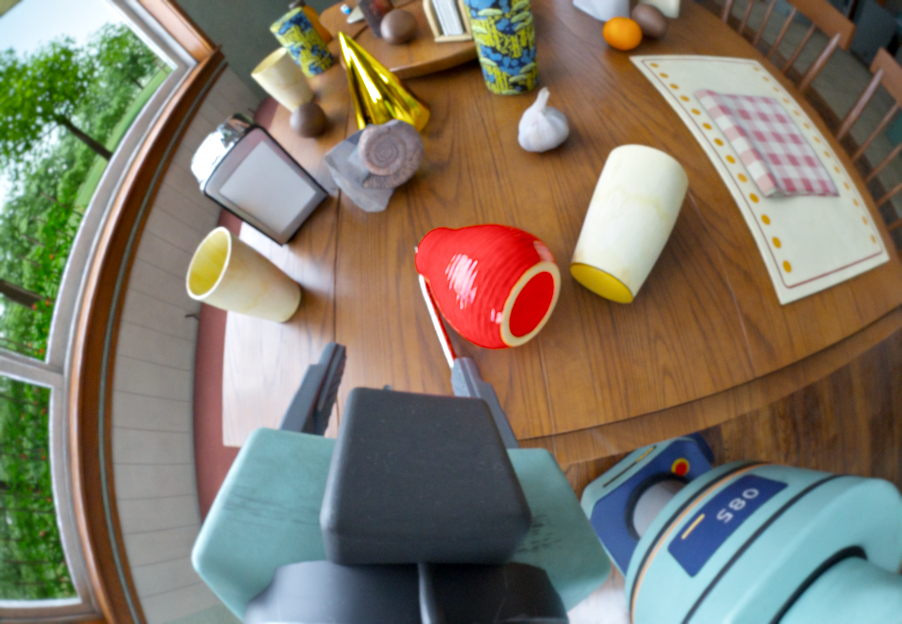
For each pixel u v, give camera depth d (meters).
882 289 0.139
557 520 0.060
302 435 0.073
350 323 0.323
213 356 0.797
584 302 0.264
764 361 0.195
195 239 0.905
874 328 0.156
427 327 0.298
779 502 0.158
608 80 0.331
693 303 0.233
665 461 0.592
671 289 0.243
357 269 0.341
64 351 0.460
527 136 0.296
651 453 0.640
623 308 0.252
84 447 0.395
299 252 0.377
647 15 0.298
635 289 0.214
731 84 0.271
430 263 0.245
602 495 0.624
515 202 0.312
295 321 0.346
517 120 0.346
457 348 0.284
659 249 0.211
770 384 0.211
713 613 0.119
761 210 0.224
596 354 0.248
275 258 0.389
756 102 0.249
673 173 0.198
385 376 0.295
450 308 0.217
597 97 0.326
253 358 0.351
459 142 0.358
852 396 0.527
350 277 0.341
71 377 0.450
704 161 0.263
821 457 0.533
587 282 0.250
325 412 0.110
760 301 0.210
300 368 0.326
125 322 0.605
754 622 0.085
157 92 0.779
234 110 1.102
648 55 0.329
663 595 0.201
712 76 0.284
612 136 0.304
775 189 0.211
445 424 0.058
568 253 0.281
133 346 0.621
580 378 0.247
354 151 0.307
